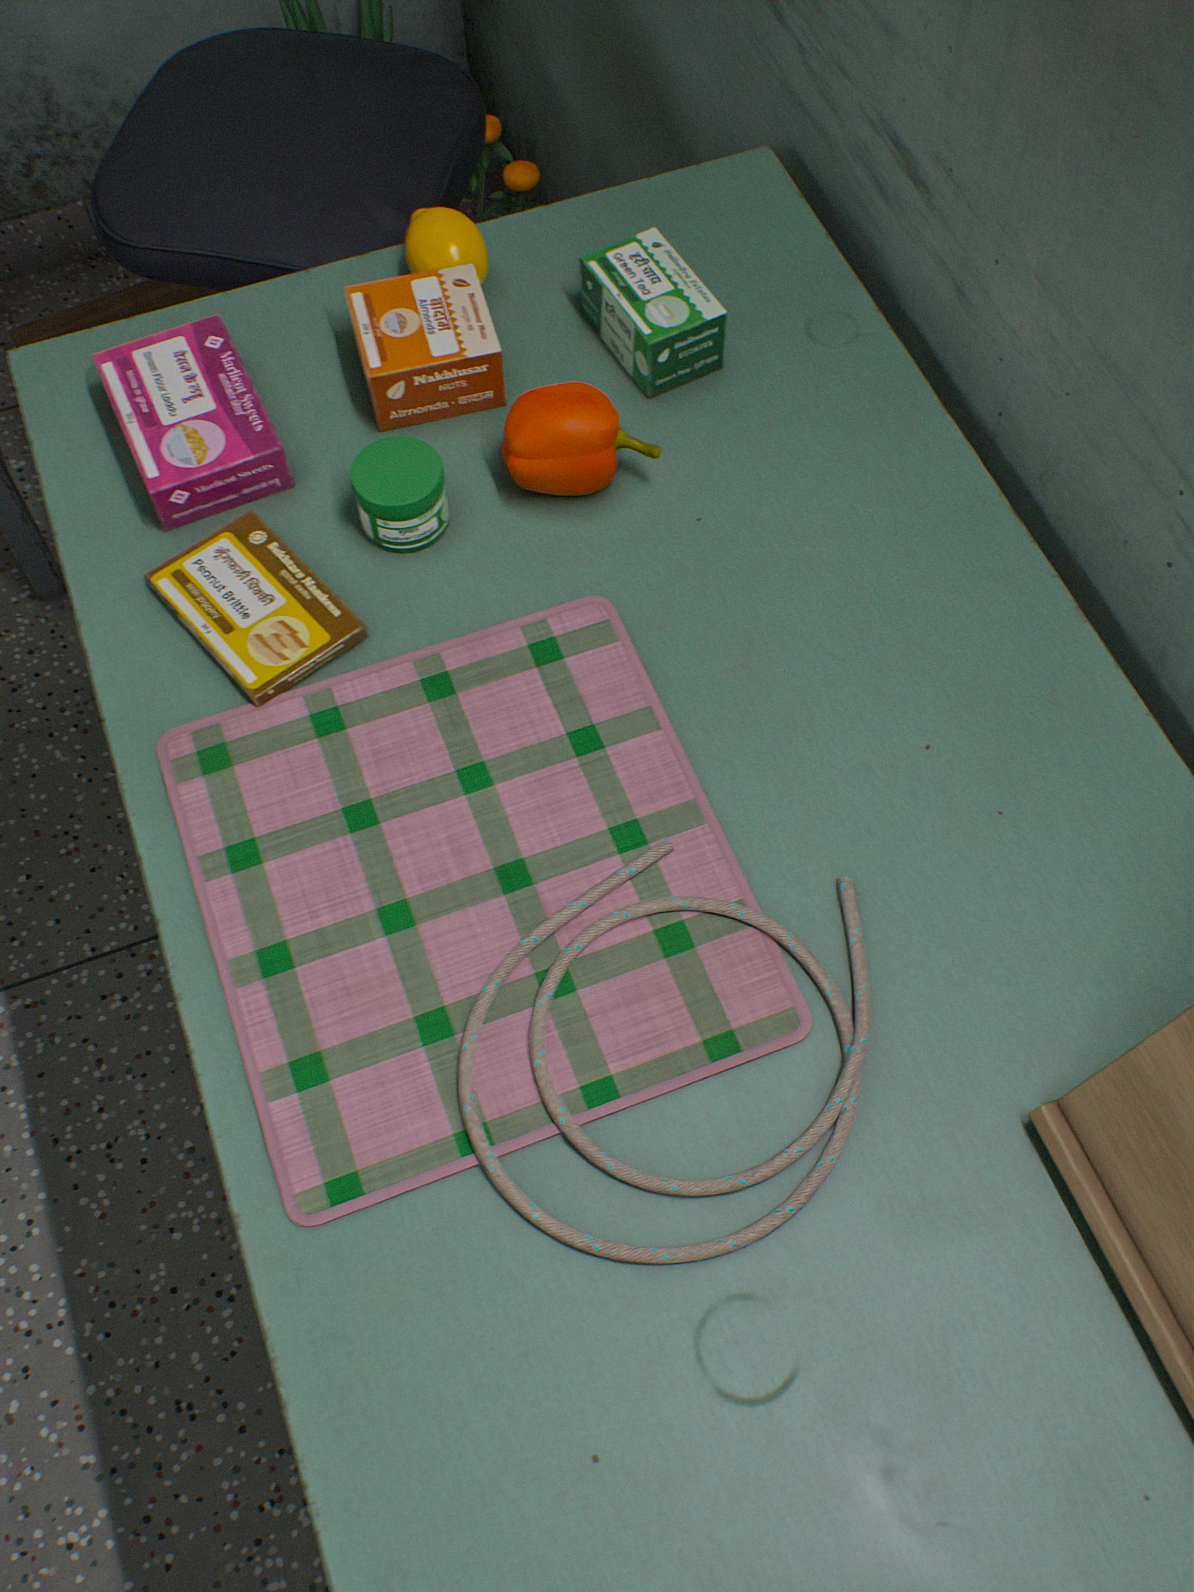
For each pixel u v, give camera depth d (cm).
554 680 102.2
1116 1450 78.5
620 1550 76.5
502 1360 81.0
